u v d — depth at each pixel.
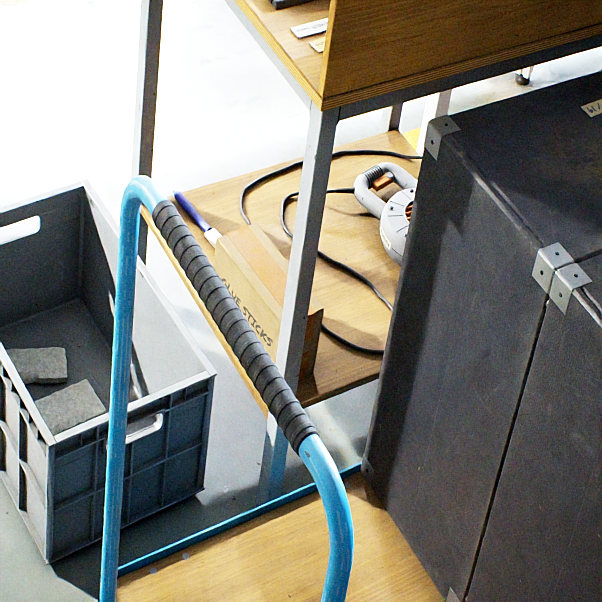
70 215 2.598
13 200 2.924
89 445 2.197
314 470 1.327
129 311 1.718
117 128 3.149
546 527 1.884
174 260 2.533
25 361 2.555
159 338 2.440
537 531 1.905
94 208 2.561
